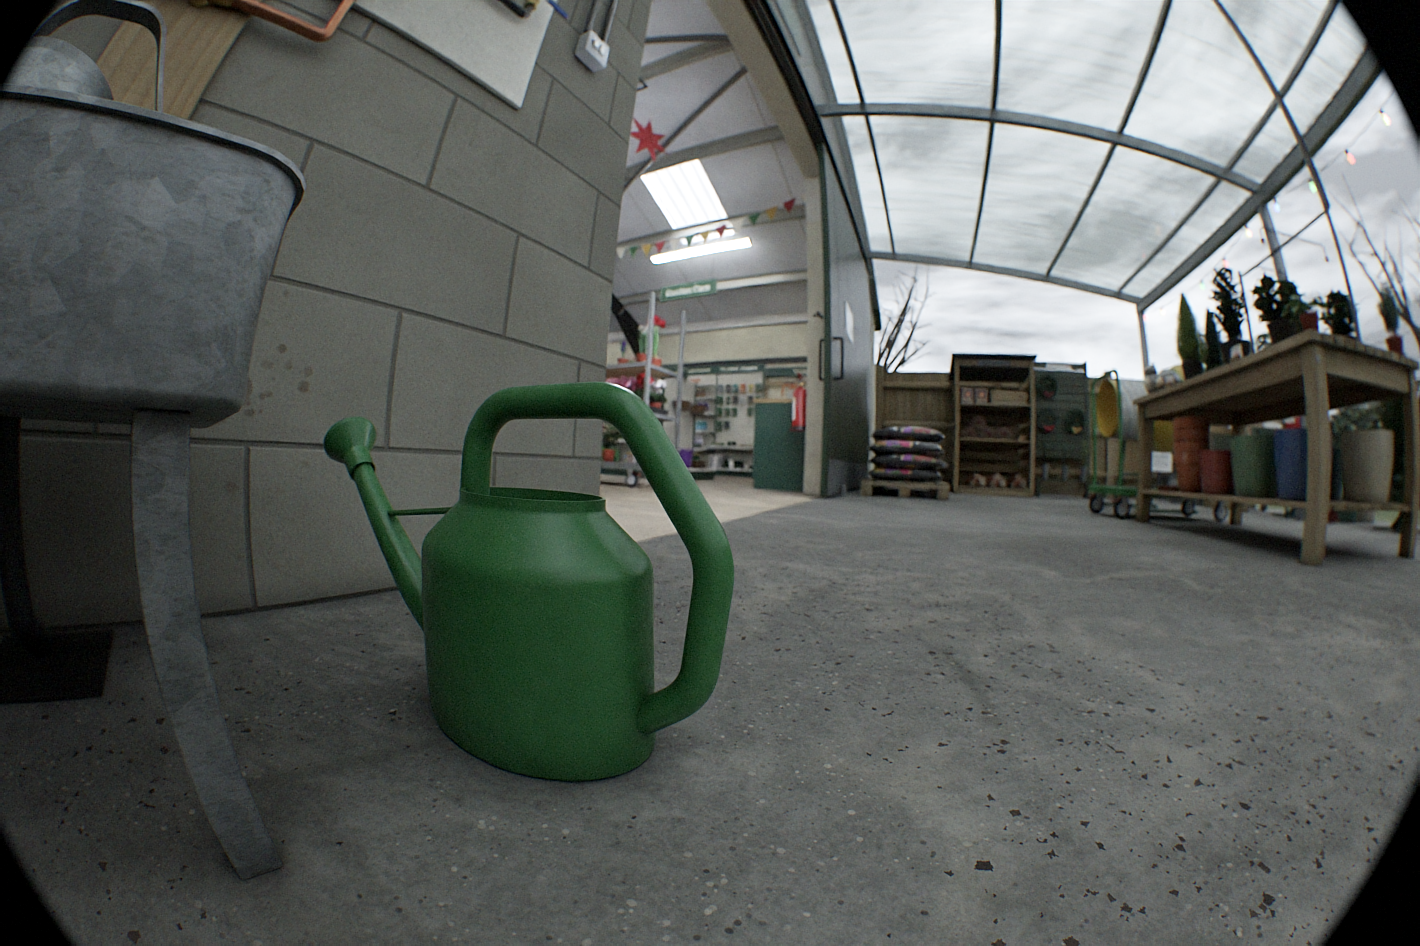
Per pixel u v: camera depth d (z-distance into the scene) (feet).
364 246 1.732
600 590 0.893
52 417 0.332
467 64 1.940
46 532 0.436
